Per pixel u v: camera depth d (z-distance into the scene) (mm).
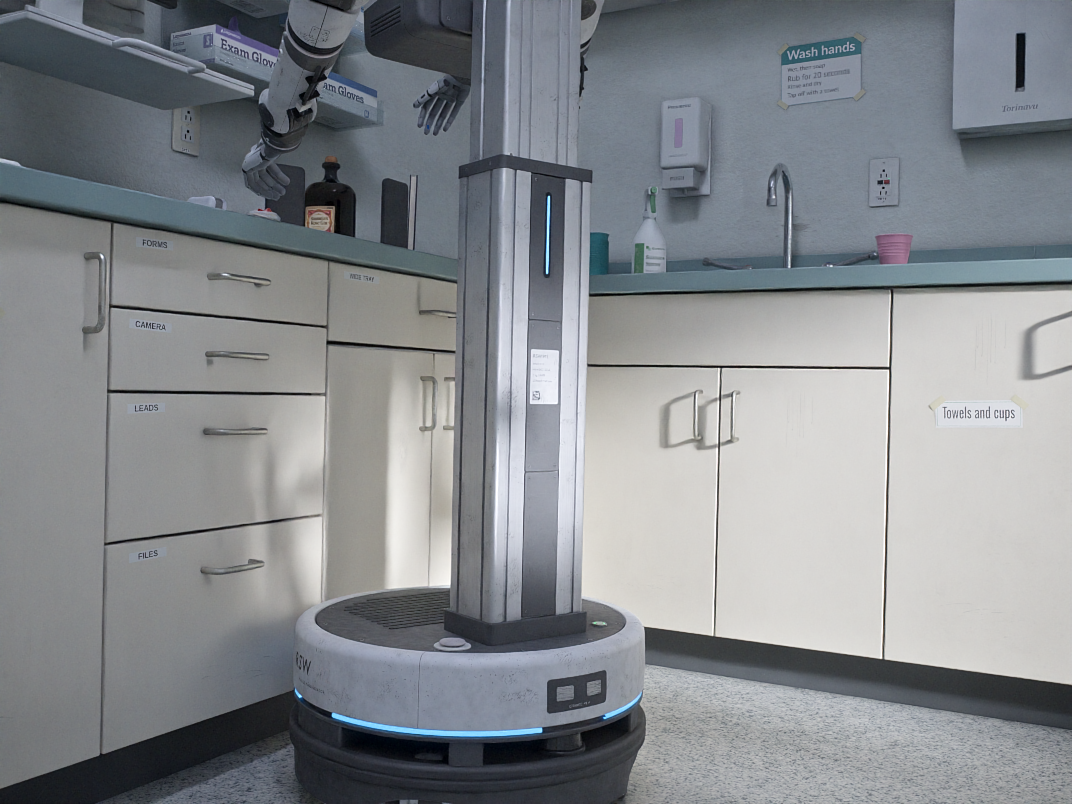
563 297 1499
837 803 1579
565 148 1520
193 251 1537
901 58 2567
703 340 2220
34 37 1479
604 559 2327
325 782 1434
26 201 1288
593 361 2345
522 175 1454
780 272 2119
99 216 1394
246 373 1634
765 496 2152
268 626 1687
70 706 1371
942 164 2519
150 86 1716
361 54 2655
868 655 2049
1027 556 1914
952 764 1757
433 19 1510
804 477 2114
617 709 1464
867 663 2135
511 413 1449
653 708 2039
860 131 2614
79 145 1951
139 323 1455
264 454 1672
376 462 1921
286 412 1713
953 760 1777
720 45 2793
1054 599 1891
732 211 2773
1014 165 2442
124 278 1432
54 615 1348
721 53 2791
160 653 1498
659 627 2262
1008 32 2353
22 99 1848
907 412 2018
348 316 1844
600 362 2337
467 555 1484
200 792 1565
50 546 1341
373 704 1379
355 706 1393
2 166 1249
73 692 1375
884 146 2585
